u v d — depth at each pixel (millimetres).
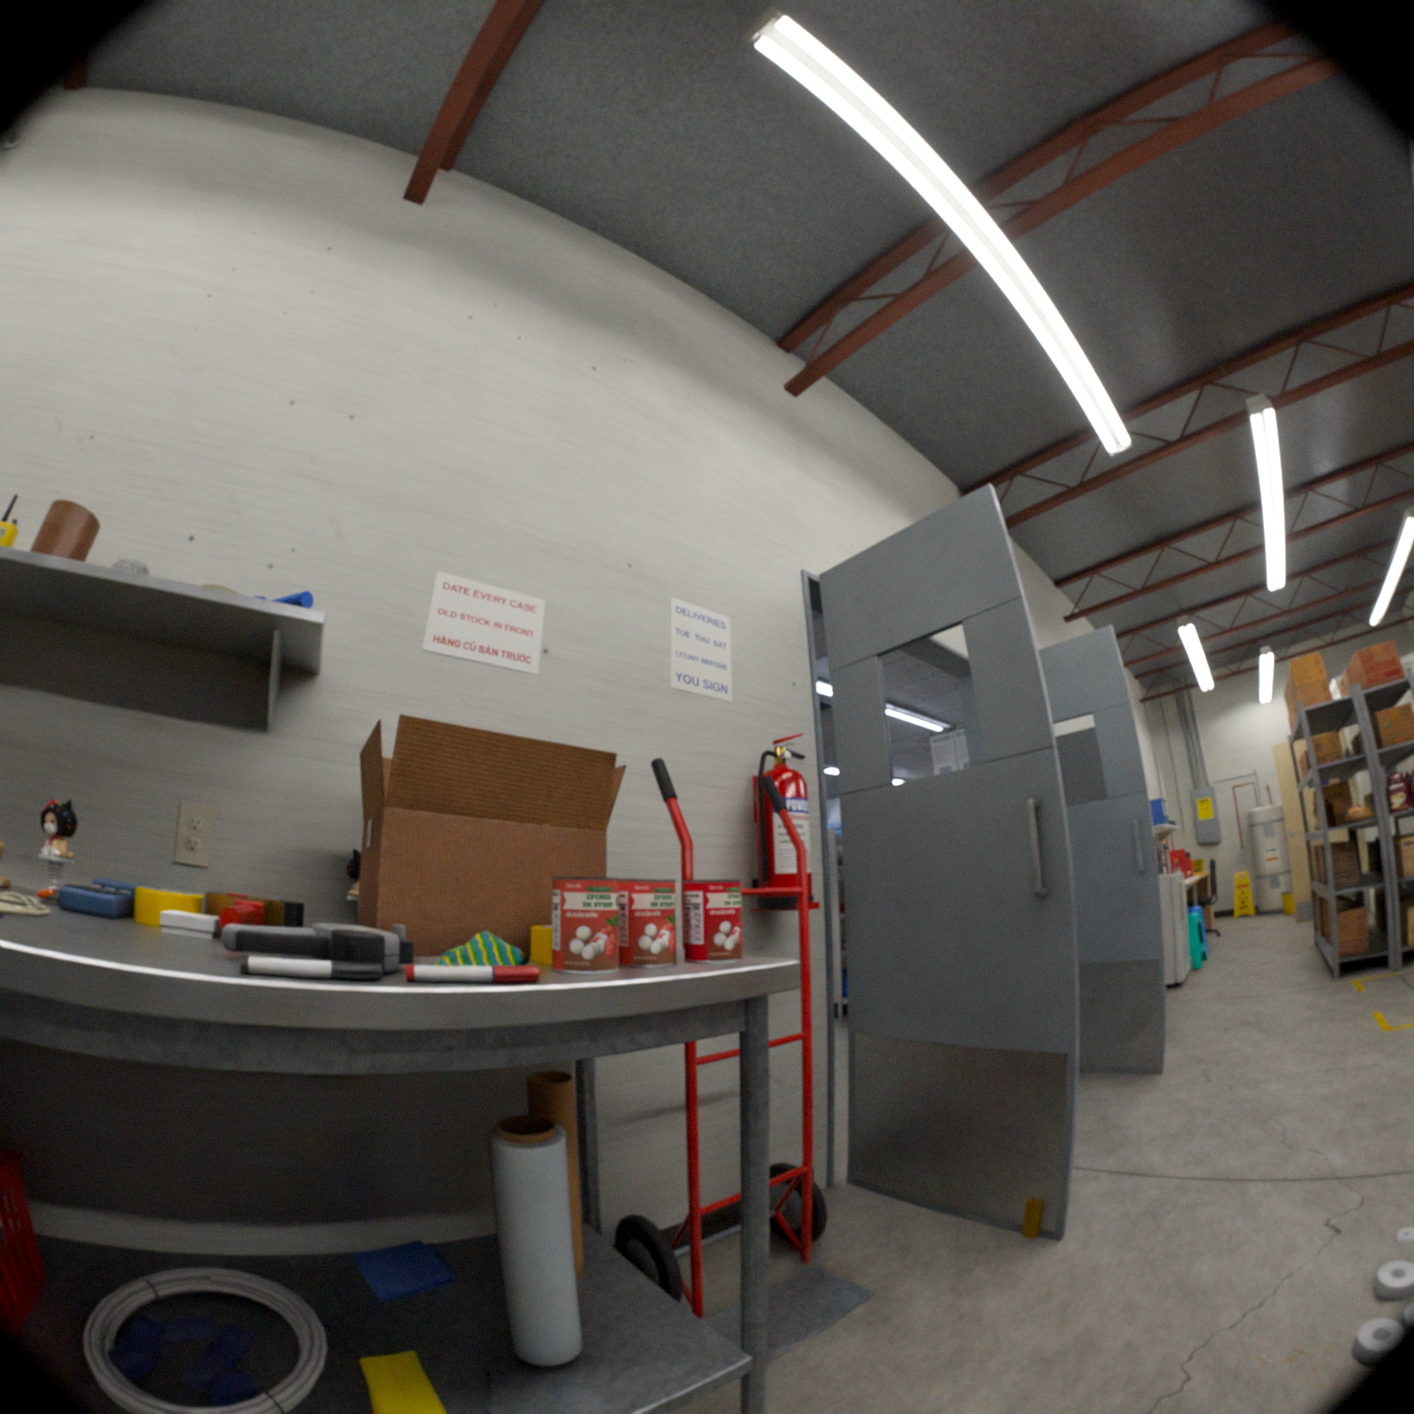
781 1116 1427
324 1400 316
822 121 1364
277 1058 381
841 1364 665
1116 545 3969
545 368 1535
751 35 758
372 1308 544
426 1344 494
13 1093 402
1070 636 4558
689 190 1688
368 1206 768
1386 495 2458
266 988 367
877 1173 1365
